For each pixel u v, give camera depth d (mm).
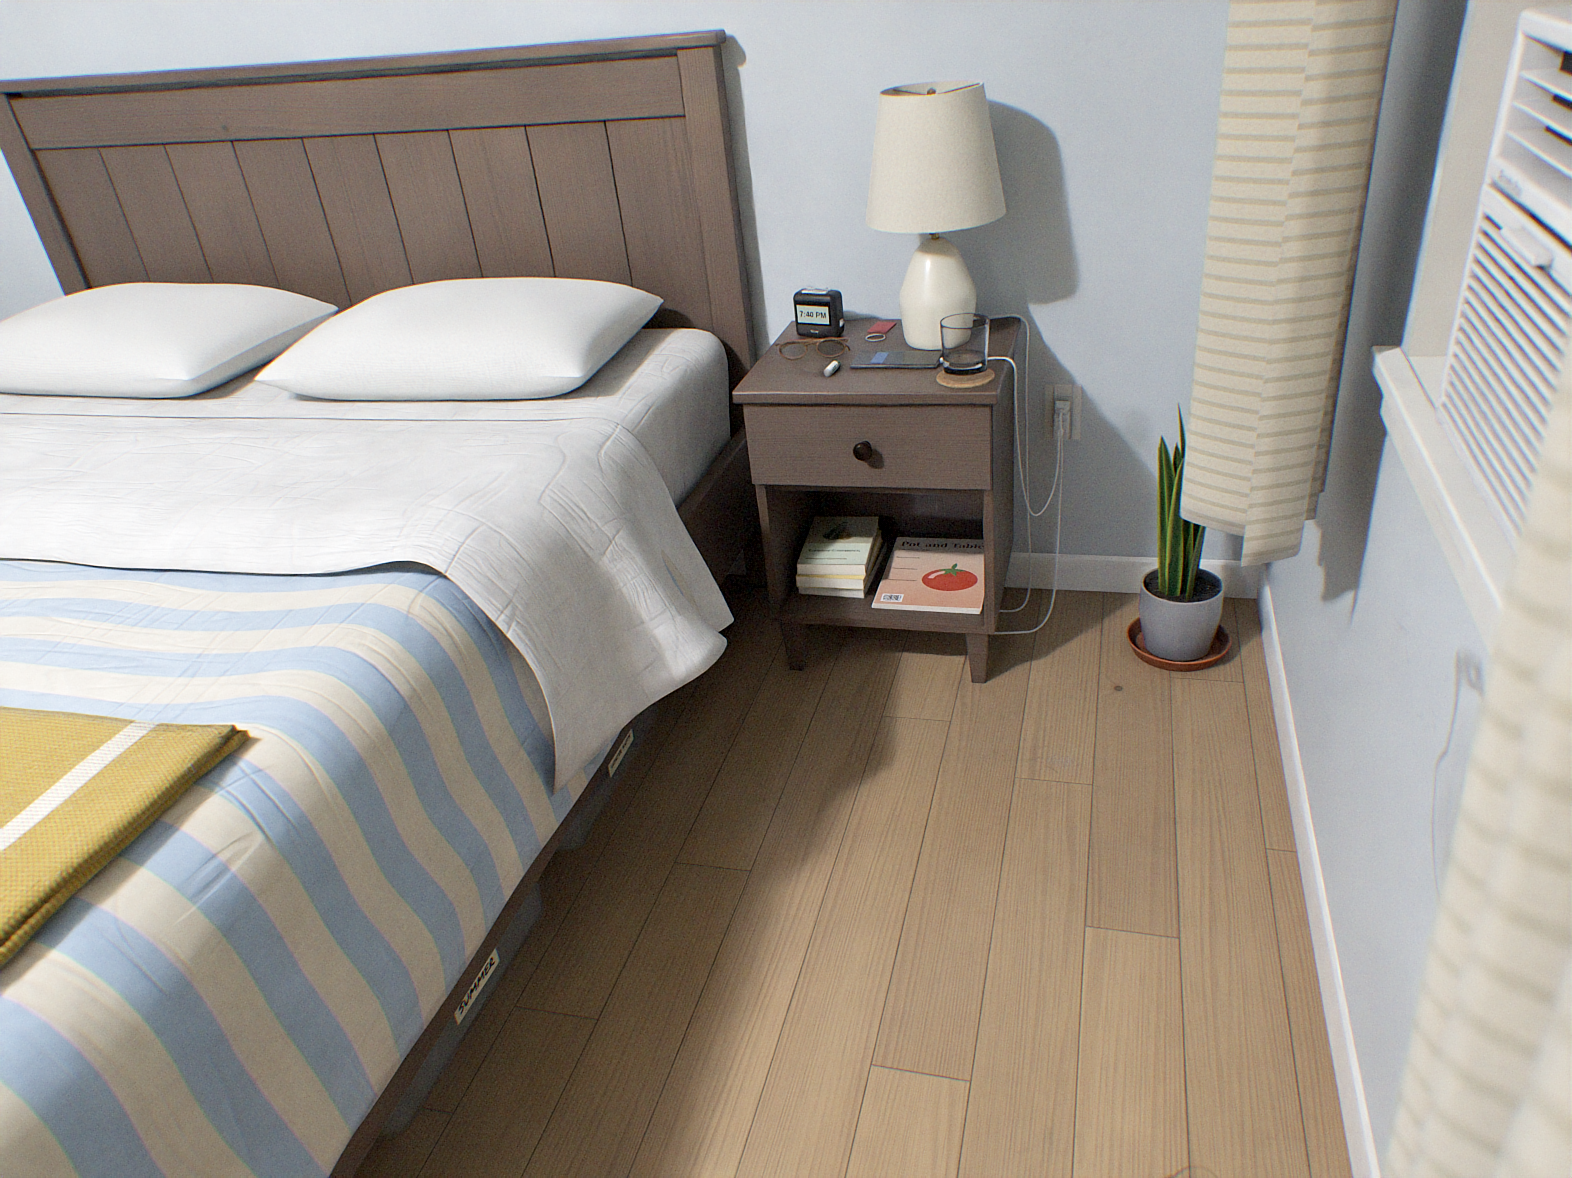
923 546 2354
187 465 1688
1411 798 1138
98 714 1185
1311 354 1224
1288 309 1197
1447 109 1148
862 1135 1386
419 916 1210
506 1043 1552
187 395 2140
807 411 1940
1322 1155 1317
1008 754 1980
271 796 1068
